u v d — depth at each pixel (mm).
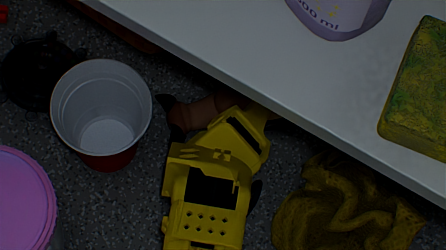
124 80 986
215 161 884
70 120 1014
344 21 635
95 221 1041
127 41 1083
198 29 669
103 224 1041
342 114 658
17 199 879
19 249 869
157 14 671
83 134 1062
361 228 1041
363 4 616
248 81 661
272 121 1029
